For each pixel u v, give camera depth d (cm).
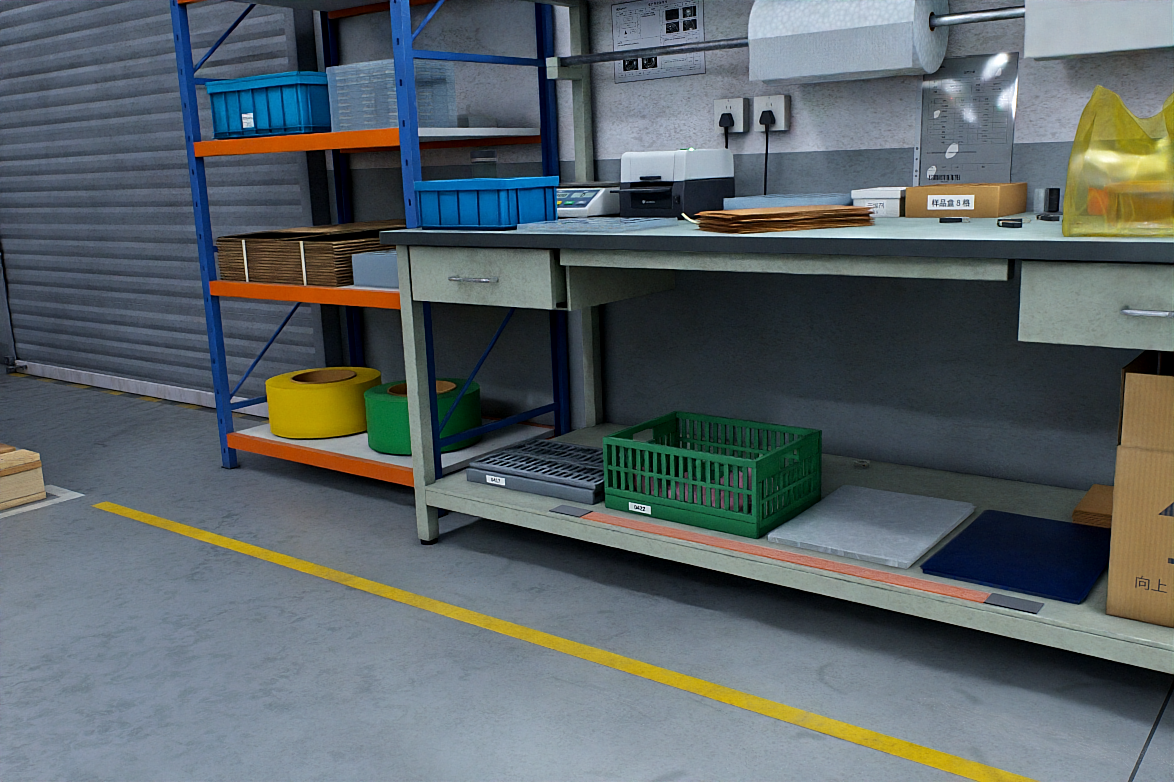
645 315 315.4
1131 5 204.5
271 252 323.2
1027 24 216.1
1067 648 180.8
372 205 376.9
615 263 222.2
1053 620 181.4
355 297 299.1
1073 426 248.5
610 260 222.8
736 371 300.3
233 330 428.8
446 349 368.3
